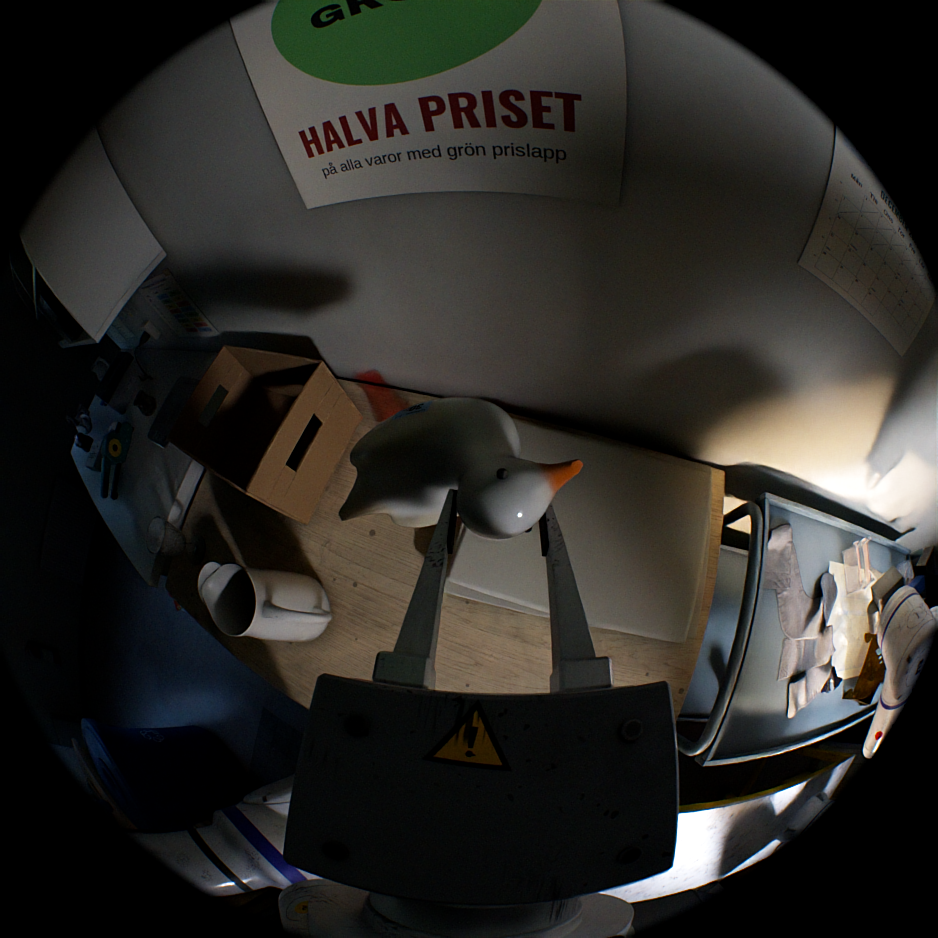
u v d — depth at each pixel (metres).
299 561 0.565
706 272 0.248
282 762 1.031
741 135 0.096
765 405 0.354
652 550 0.451
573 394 0.530
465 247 0.342
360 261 0.402
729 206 0.170
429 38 0.101
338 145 0.227
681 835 0.244
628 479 0.500
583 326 0.394
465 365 0.559
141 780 0.346
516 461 0.138
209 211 0.325
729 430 0.439
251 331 0.655
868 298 0.116
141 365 0.855
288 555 0.572
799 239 0.144
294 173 0.263
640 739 0.054
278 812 0.200
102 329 0.342
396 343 0.561
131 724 1.023
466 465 0.153
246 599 0.448
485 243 0.329
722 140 0.114
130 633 1.360
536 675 0.443
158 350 0.943
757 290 0.227
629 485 0.496
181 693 1.186
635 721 0.057
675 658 0.412
